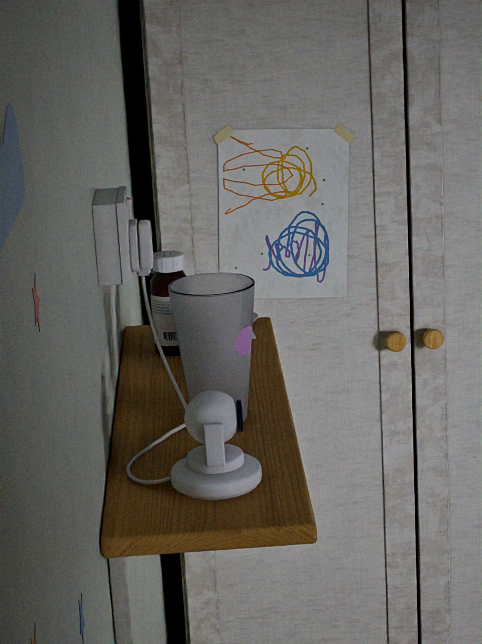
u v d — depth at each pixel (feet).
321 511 8.478
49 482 3.126
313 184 7.942
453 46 7.779
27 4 3.308
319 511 8.477
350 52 7.763
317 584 8.604
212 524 4.359
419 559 8.582
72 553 3.513
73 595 3.468
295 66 7.770
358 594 8.634
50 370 3.296
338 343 8.203
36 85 3.394
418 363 8.243
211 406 4.516
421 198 7.984
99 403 4.701
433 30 7.738
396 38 7.741
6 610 2.377
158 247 8.067
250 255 8.034
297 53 7.752
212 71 7.758
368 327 8.185
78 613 3.558
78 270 4.231
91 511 4.127
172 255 5.851
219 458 4.509
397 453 8.386
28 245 3.030
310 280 8.088
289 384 8.256
